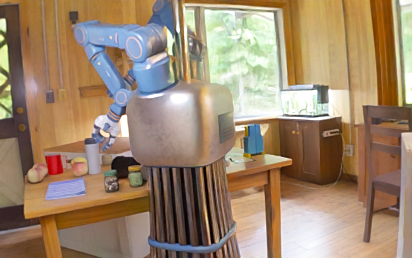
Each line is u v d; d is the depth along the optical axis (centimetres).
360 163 290.3
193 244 129.4
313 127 369.5
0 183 296.8
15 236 289.3
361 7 335.0
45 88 309.7
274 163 174.3
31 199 140.1
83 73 324.6
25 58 297.9
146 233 246.4
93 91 328.8
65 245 264.2
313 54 406.4
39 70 305.9
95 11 324.6
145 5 346.5
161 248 134.2
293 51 435.8
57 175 183.7
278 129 432.8
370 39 332.3
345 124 377.8
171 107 120.9
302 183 391.3
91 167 180.1
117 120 140.8
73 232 256.5
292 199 340.7
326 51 387.6
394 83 307.0
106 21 330.3
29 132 306.0
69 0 312.5
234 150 217.0
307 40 411.6
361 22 338.5
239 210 324.9
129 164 161.1
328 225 269.1
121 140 273.3
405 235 122.8
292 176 417.2
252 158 189.5
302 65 425.7
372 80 338.0
